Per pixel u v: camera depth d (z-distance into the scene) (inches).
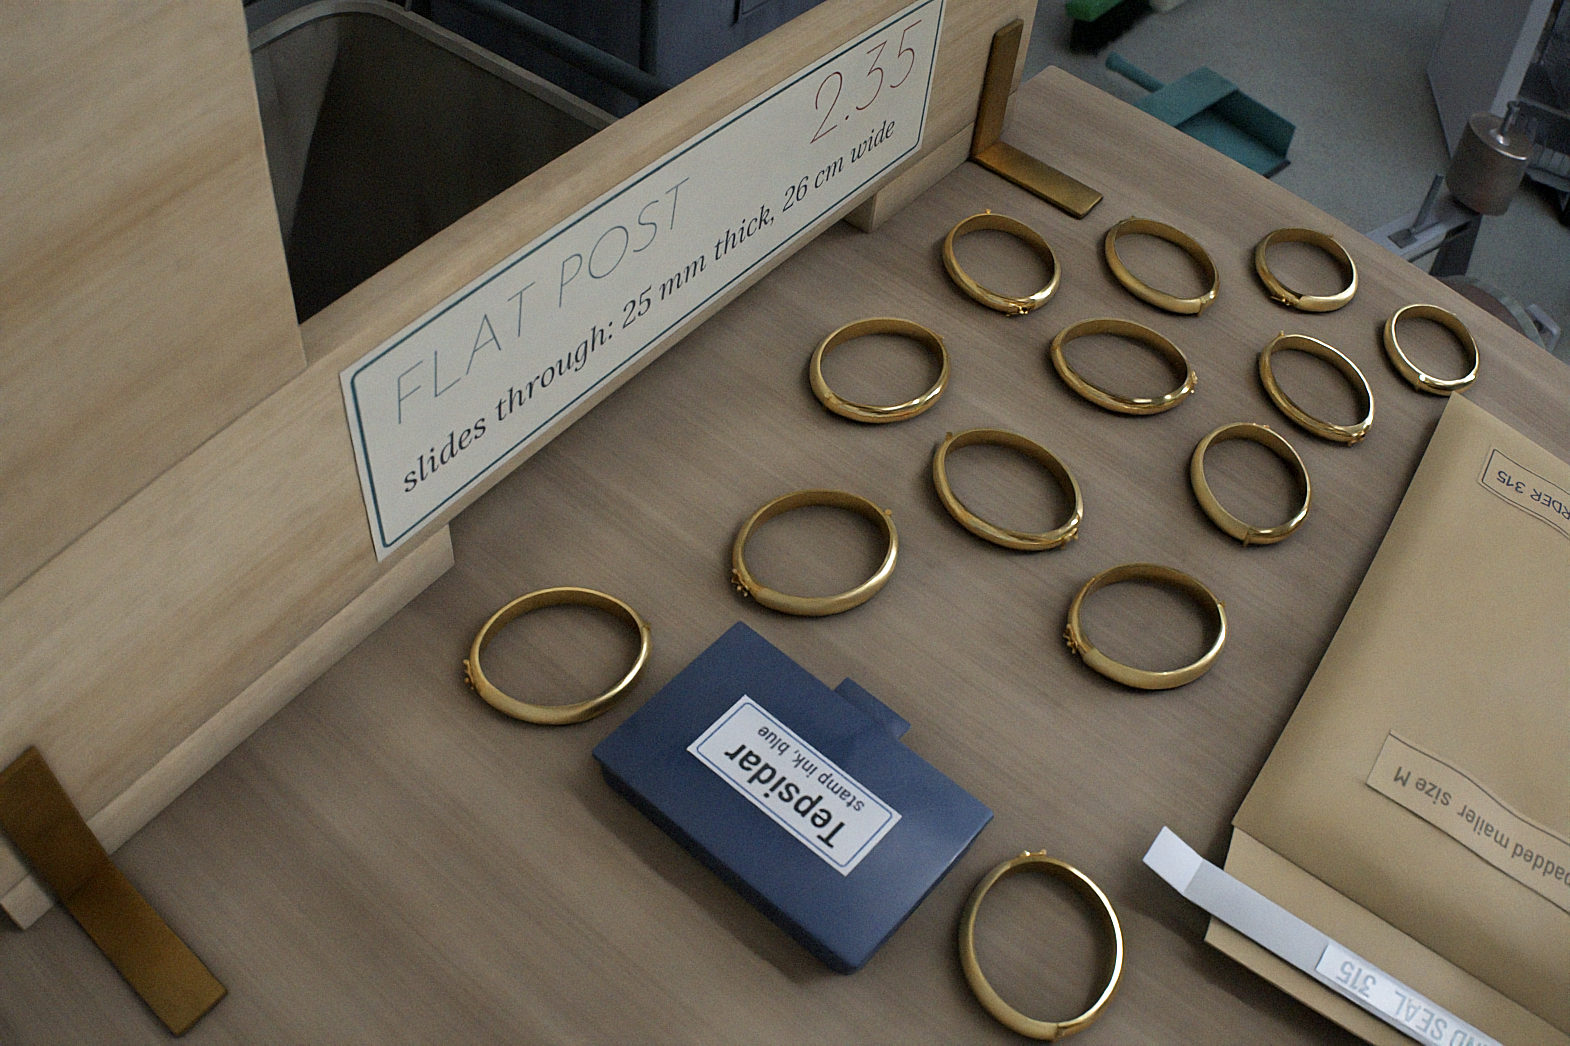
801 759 18.93
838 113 23.32
